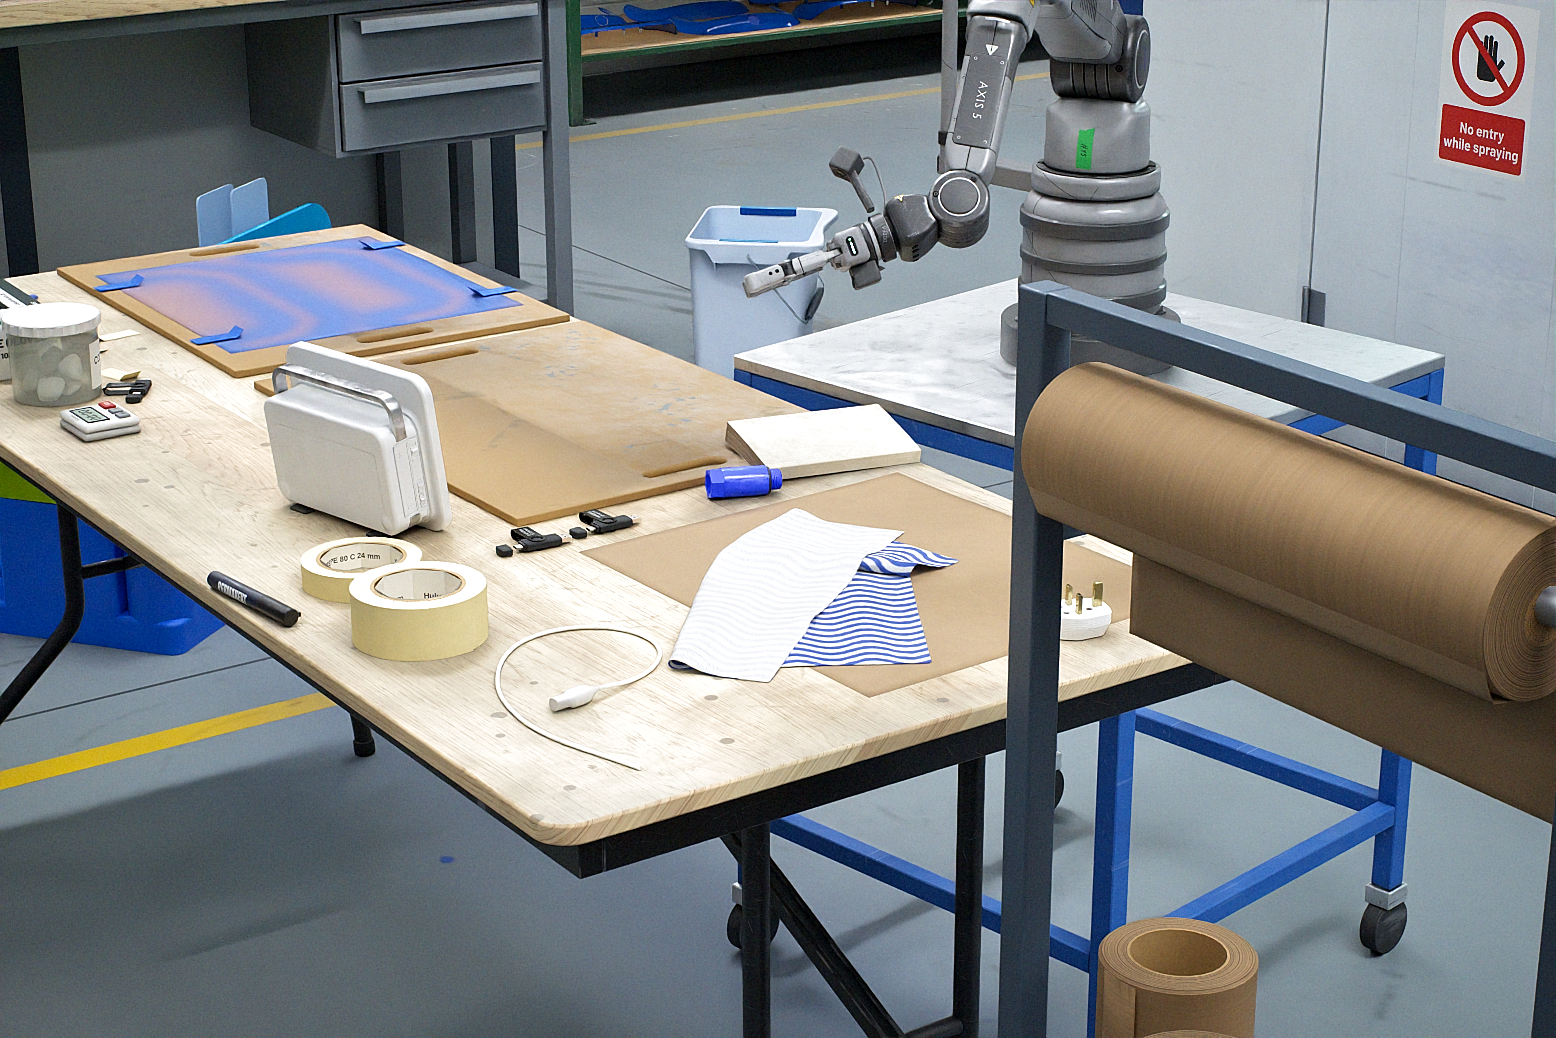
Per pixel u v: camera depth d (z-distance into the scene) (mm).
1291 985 3326
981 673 2328
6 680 4225
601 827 2066
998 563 2576
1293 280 5310
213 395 3092
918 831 3725
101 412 2971
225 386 3125
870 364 3119
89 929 3464
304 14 5074
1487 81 4824
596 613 2460
